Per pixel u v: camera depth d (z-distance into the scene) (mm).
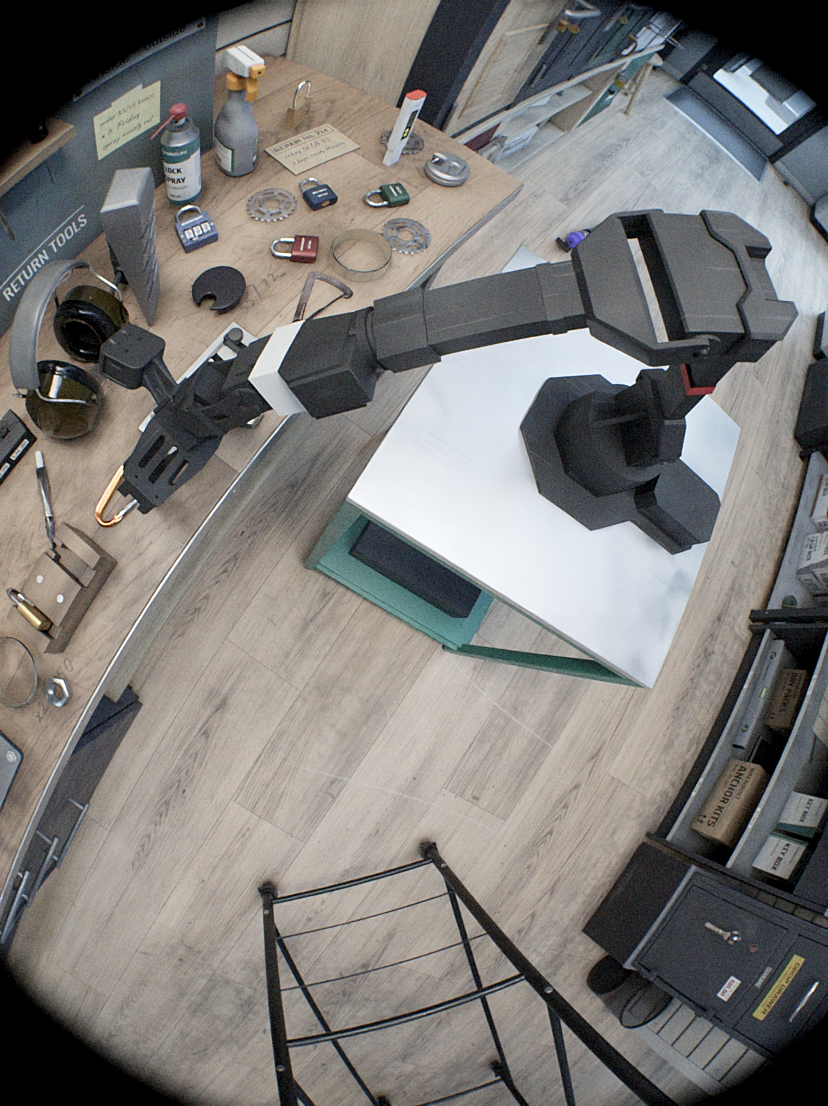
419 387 612
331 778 1377
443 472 611
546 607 636
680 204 2085
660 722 1717
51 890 1057
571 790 1592
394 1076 1293
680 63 2275
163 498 391
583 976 1555
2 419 437
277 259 588
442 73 605
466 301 302
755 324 240
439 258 658
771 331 239
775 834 1312
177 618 1293
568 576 649
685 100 2388
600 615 658
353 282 616
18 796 435
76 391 425
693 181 2174
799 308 2324
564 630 641
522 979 745
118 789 1187
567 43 737
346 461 1468
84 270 504
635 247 1916
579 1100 1503
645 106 2192
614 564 671
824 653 1459
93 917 1090
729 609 1861
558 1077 1484
